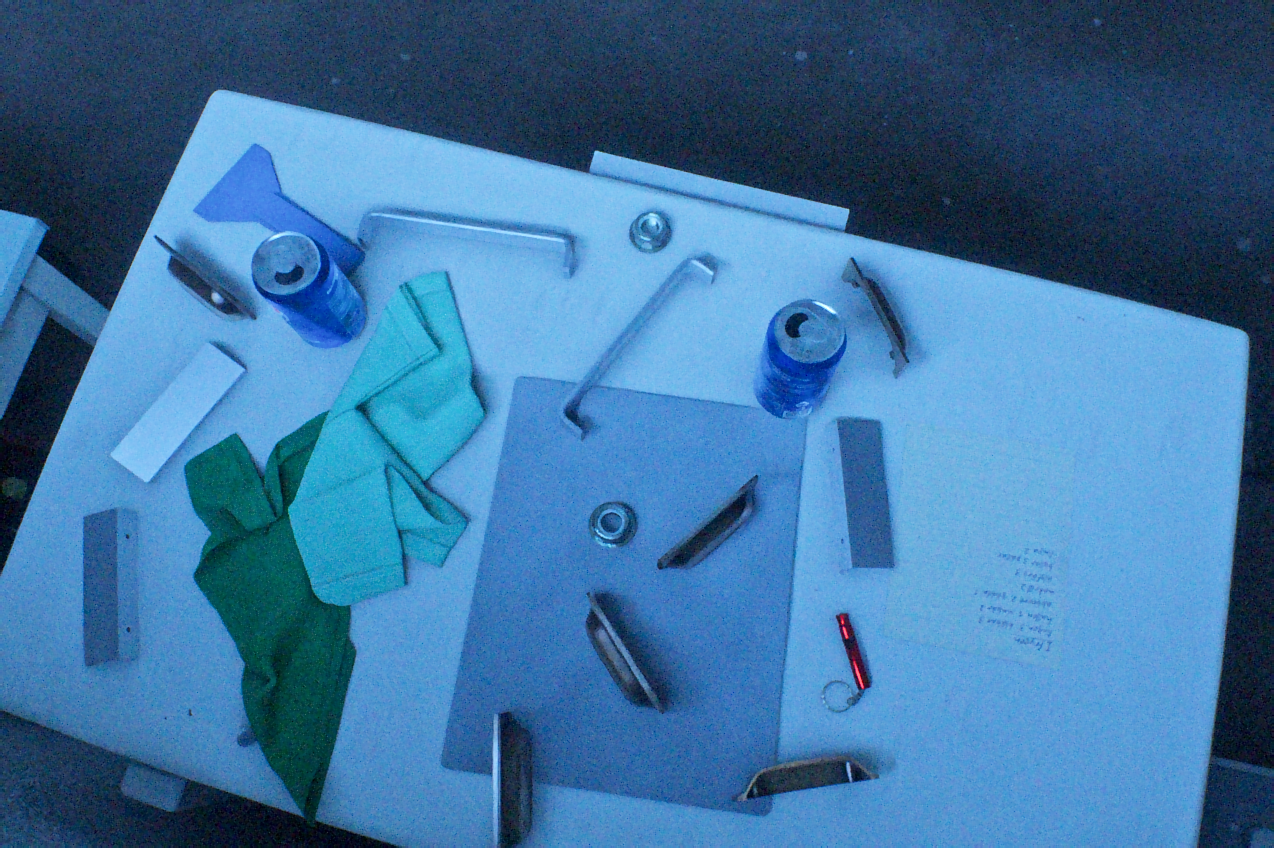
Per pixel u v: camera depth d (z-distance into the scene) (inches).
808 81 76.63
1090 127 75.31
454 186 35.96
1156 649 30.83
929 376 33.63
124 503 32.45
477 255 35.11
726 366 33.79
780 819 29.42
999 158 74.48
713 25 78.26
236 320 34.33
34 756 41.99
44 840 30.64
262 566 31.43
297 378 33.74
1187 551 31.76
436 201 35.77
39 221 40.98
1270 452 64.84
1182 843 29.03
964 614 31.19
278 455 32.47
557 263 35.00
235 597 31.22
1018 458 32.72
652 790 29.56
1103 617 31.15
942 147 74.79
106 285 71.74
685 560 30.69
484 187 35.94
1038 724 30.18
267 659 29.85
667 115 75.78
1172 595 31.33
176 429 32.69
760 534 31.88
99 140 75.55
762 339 34.08
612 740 30.00
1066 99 76.08
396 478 31.49
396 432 32.72
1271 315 70.54
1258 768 42.75
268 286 29.71
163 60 77.74
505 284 34.77
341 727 30.29
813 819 29.42
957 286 34.64
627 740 30.00
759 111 75.84
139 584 31.63
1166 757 29.82
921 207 73.25
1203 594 31.33
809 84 76.55
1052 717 30.24
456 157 36.32
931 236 72.53
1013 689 30.51
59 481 32.68
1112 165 74.29
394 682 30.68
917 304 34.44
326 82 76.87
